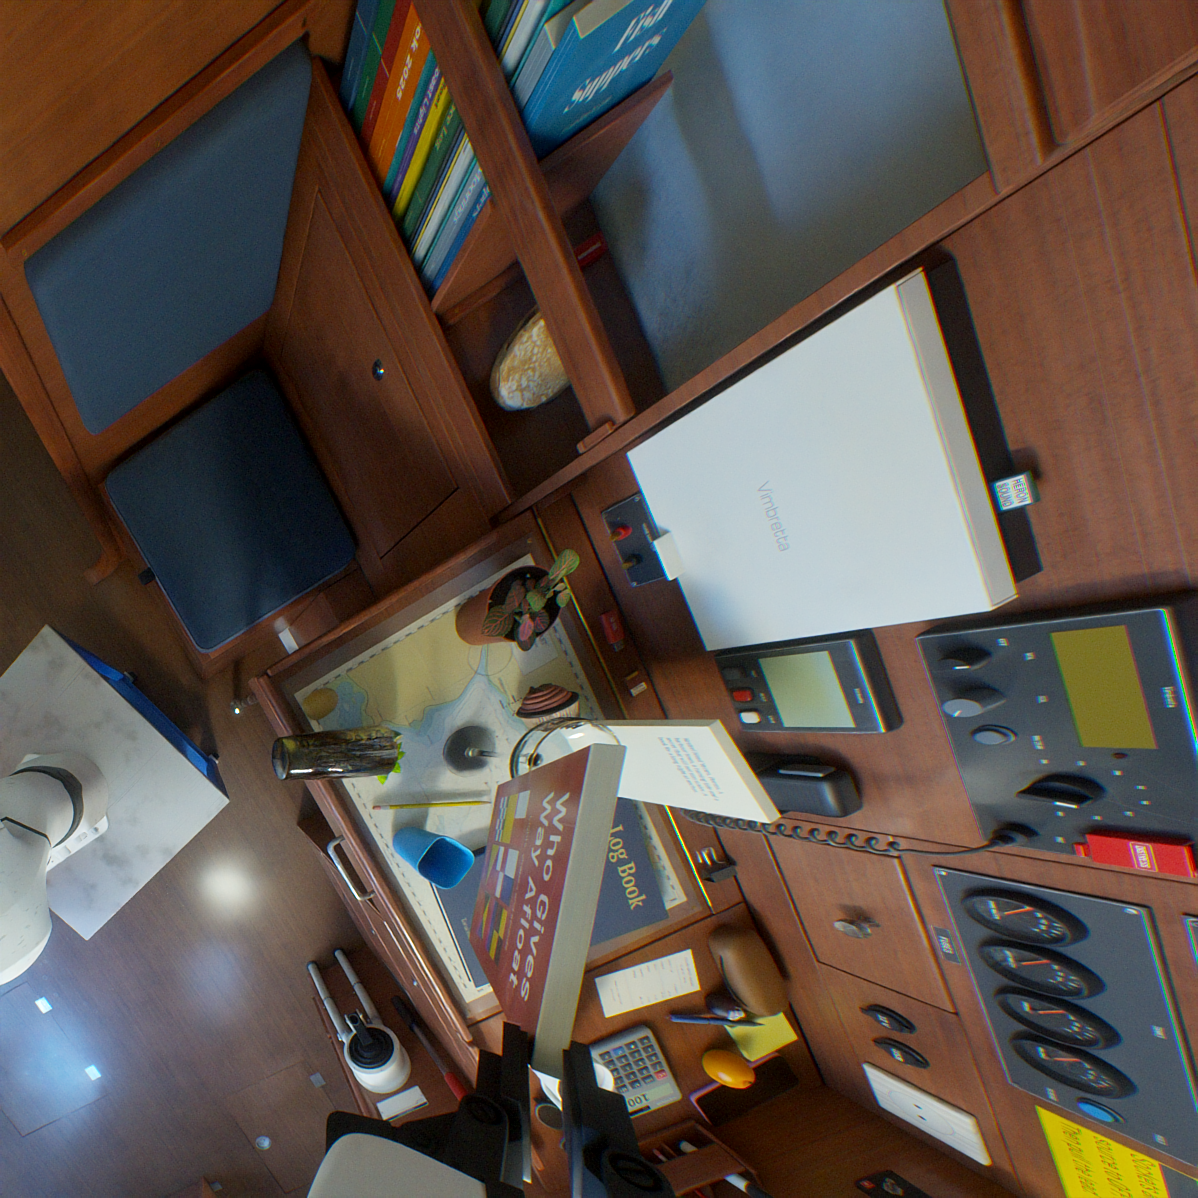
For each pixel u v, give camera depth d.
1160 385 0.234
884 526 0.313
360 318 0.585
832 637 0.391
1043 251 0.242
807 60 0.366
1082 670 0.288
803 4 0.356
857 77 0.353
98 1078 1.681
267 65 0.437
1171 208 0.213
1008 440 0.279
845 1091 0.643
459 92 0.375
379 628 0.576
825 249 0.403
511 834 0.229
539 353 0.480
